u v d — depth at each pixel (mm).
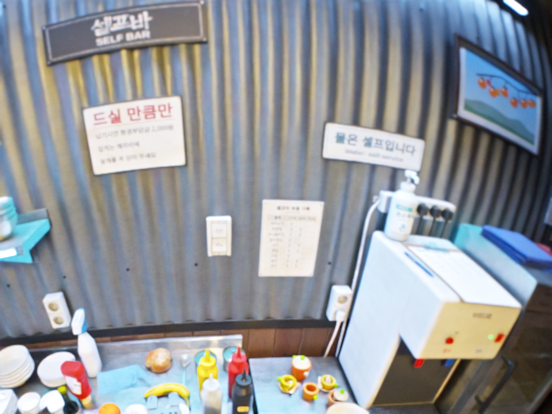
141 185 853
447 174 744
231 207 916
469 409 917
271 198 880
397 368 911
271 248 995
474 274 684
